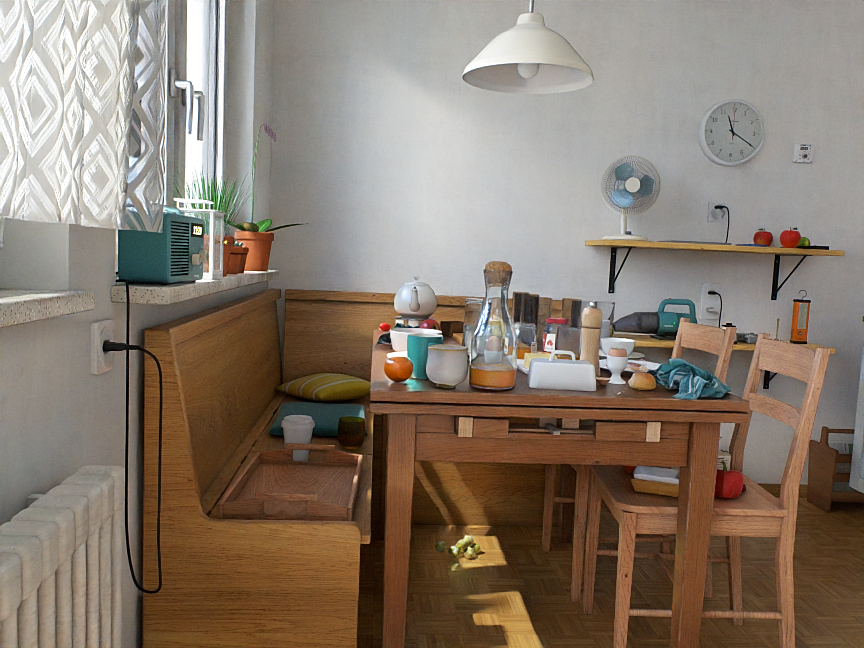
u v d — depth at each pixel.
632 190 3.016
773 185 3.277
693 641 1.674
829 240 3.321
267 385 2.766
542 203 3.208
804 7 3.210
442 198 3.173
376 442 2.817
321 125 3.105
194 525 1.483
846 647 2.068
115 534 1.080
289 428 1.990
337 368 3.145
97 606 1.003
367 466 2.027
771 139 3.256
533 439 1.612
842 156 3.288
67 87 0.879
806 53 3.230
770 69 3.225
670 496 1.850
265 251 2.431
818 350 1.767
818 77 3.245
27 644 0.809
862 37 3.242
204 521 1.483
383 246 3.174
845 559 2.705
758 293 3.321
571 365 1.614
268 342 2.860
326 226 3.148
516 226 3.209
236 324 2.258
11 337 0.943
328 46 3.076
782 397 3.378
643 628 2.124
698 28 3.184
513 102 3.156
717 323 3.320
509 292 3.235
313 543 1.505
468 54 3.122
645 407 1.563
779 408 1.965
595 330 1.792
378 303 3.160
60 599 0.897
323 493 1.760
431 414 1.531
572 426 1.607
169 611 1.496
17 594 0.769
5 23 0.682
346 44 3.081
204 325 1.756
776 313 3.336
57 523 0.880
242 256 2.162
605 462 1.630
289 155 3.107
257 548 1.497
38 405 1.027
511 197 3.195
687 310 3.304
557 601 2.269
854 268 3.343
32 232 1.100
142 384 1.486
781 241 3.071
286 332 3.129
